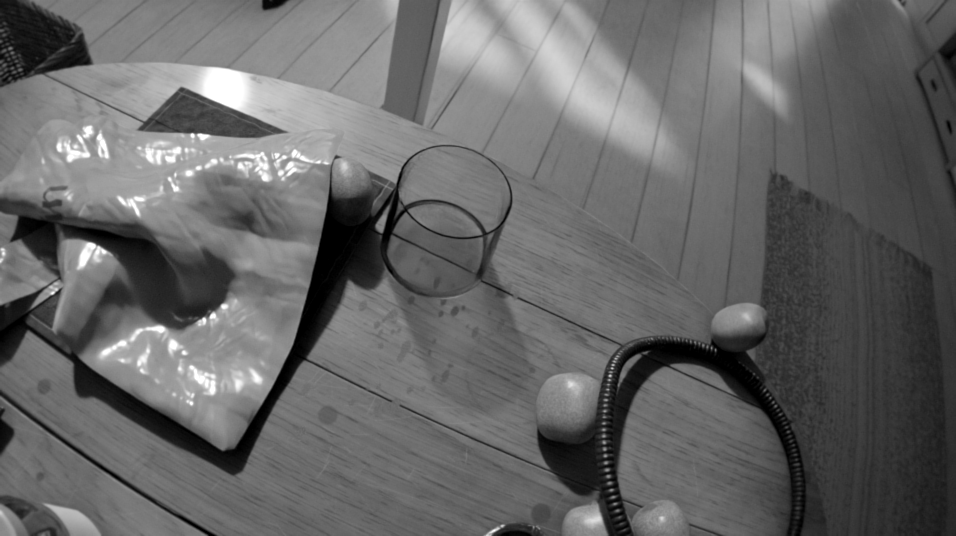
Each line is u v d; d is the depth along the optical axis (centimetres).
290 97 48.9
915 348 149.9
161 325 35.1
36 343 32.7
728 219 158.4
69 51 58.0
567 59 180.1
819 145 192.6
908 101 241.3
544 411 36.0
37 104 42.6
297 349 37.3
